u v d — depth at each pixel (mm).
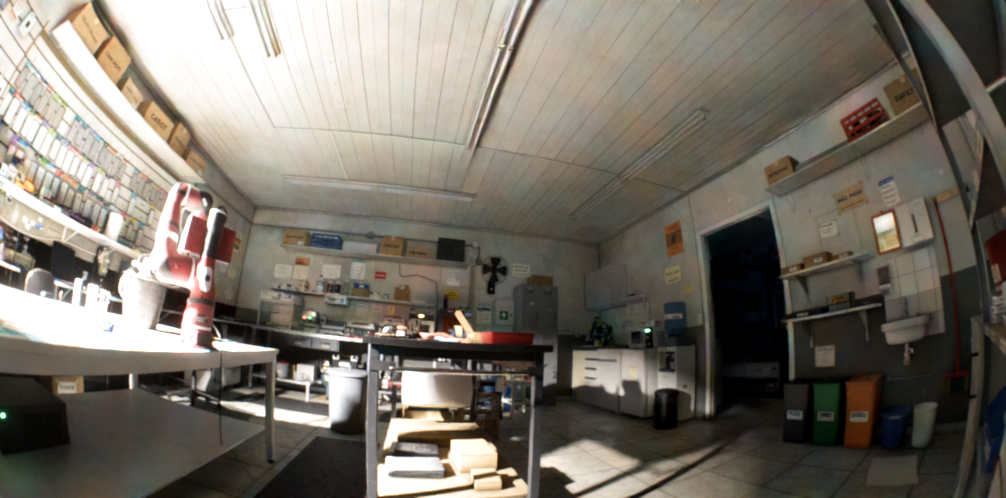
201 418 1280
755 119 2166
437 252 4712
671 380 3113
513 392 3663
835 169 1733
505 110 2493
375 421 1081
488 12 1594
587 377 4469
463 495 1139
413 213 4665
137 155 1656
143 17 943
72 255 973
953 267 695
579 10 1538
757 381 3634
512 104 2419
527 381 1525
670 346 3227
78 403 591
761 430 2110
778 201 2356
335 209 4525
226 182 3374
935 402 655
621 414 3633
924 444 565
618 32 1657
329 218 4634
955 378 526
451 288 4865
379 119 2585
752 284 6725
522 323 4591
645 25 1566
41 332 218
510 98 2351
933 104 298
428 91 2275
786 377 3252
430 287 4788
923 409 664
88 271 1195
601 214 4470
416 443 1676
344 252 4335
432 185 3810
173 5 1003
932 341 808
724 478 1412
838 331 1649
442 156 3189
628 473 1779
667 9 1417
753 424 2342
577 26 1655
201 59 1546
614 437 2667
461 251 4813
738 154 2706
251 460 1392
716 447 1980
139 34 1048
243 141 2679
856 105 1435
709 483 1400
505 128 2735
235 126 2421
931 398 700
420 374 2207
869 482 667
